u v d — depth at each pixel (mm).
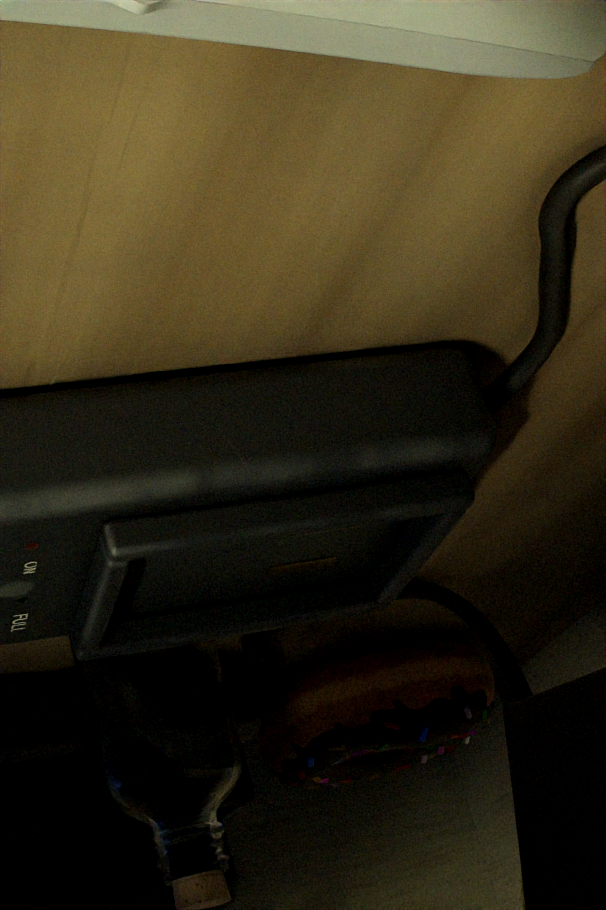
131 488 289
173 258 270
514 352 344
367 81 235
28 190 240
